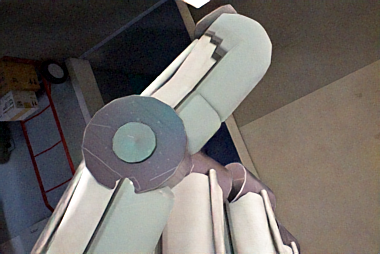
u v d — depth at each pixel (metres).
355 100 1.921
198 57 0.065
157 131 0.057
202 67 0.064
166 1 2.507
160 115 0.058
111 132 0.056
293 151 2.047
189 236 0.070
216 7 2.240
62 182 2.721
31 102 2.465
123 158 0.055
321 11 1.993
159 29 2.853
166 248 0.068
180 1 2.322
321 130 1.988
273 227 0.091
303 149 2.025
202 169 0.087
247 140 2.154
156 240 0.059
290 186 2.052
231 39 0.065
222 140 4.504
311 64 2.012
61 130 2.479
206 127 0.063
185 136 0.058
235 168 0.105
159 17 2.675
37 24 2.161
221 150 4.363
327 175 1.973
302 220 2.024
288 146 2.058
